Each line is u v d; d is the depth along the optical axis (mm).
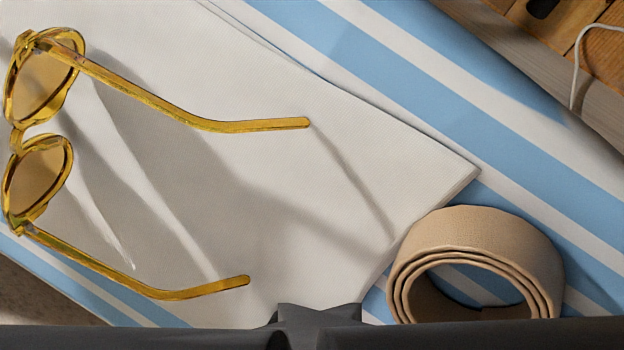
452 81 360
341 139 400
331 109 391
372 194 414
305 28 373
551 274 376
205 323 538
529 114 358
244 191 449
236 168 441
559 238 387
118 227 513
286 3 369
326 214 435
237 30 385
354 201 422
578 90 1224
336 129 398
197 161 450
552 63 1243
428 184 396
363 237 434
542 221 385
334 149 406
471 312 433
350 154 404
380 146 393
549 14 1241
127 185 485
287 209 445
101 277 556
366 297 465
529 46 1246
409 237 402
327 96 388
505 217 384
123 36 416
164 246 506
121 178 483
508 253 366
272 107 405
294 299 487
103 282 559
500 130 365
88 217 519
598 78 1271
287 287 483
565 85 1217
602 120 1198
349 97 383
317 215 438
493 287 422
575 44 1232
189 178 460
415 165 392
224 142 433
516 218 384
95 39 425
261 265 481
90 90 449
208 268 502
